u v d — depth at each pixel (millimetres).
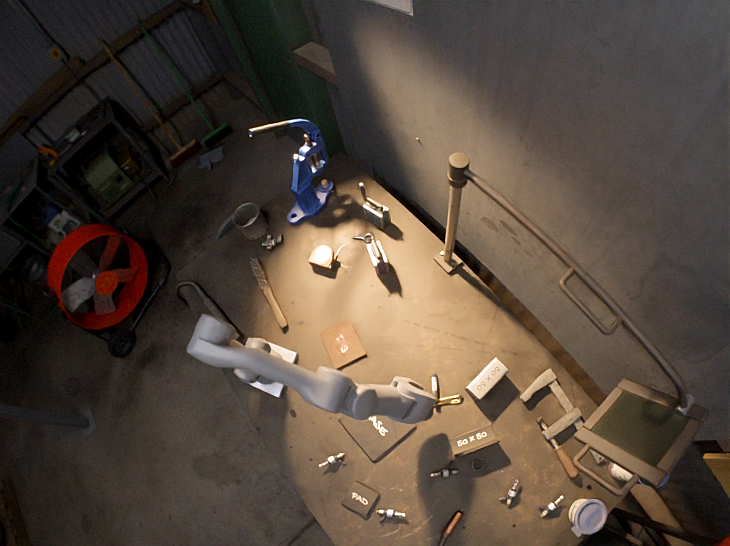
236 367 534
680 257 423
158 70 2444
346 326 1015
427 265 1049
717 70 213
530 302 996
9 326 2423
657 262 477
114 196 2550
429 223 1617
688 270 419
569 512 701
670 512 973
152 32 2153
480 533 739
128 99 2457
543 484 754
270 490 1659
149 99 2591
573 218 619
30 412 1535
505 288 1337
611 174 467
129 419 1956
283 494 1641
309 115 1859
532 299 974
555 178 594
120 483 1795
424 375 929
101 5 1714
